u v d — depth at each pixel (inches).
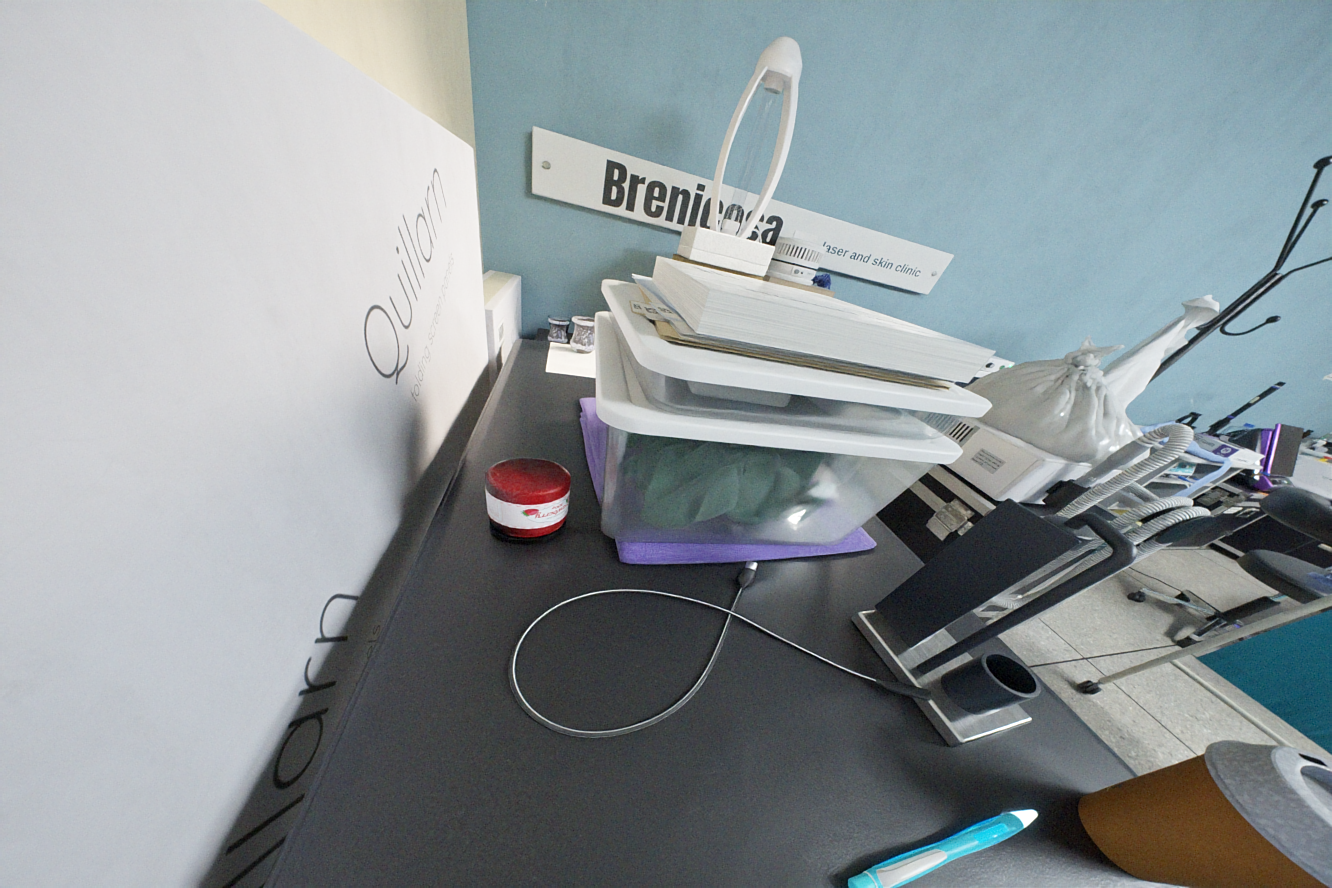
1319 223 65.08
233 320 7.28
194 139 6.30
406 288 15.09
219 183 6.80
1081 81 45.17
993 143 48.02
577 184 42.63
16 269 4.37
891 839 8.86
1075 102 46.53
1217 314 50.12
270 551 8.66
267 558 8.58
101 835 5.63
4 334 4.31
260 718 8.70
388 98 12.64
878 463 43.83
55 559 4.89
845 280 57.08
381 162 12.46
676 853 7.88
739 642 12.51
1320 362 93.28
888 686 11.82
